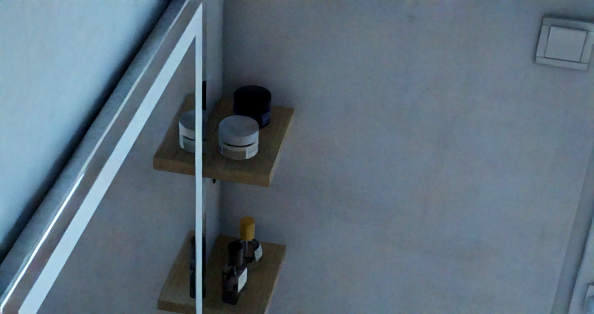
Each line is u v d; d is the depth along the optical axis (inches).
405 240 78.23
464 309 80.85
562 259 76.56
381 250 79.16
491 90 70.01
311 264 81.18
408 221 77.21
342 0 68.37
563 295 83.39
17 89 38.91
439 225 76.90
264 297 74.57
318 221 78.74
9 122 38.66
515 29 67.28
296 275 82.07
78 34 44.28
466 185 74.54
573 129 70.50
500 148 72.35
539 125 70.81
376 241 78.78
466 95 70.56
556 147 71.50
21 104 39.49
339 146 74.68
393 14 68.26
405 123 72.64
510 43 67.88
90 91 46.86
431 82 70.50
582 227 79.50
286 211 78.77
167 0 56.79
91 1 45.22
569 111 69.81
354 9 68.57
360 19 68.89
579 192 73.15
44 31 40.60
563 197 73.61
